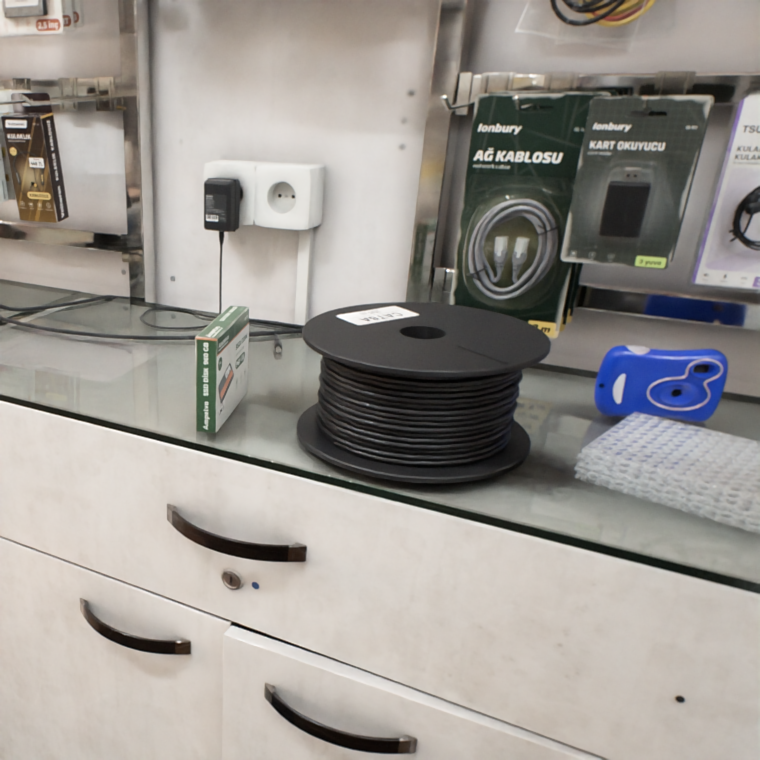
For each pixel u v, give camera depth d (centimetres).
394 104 100.2
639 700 66.6
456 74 92.5
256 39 106.3
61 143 129.4
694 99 71.3
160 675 98.7
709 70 82.6
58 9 108.0
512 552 67.7
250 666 87.0
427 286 103.5
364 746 79.9
